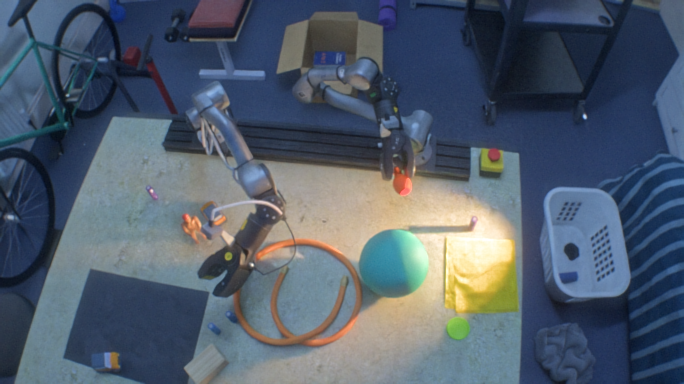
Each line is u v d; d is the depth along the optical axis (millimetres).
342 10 2957
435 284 1289
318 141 1490
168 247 1379
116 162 1544
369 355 1203
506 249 1322
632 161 2310
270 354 1215
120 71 2747
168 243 1385
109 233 1411
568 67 2393
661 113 2362
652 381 1498
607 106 2499
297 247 1362
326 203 1427
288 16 2954
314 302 1281
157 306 1289
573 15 1923
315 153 1476
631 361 1685
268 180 1096
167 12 3077
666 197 1643
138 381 1183
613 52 2721
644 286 1704
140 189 1485
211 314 1274
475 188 1429
